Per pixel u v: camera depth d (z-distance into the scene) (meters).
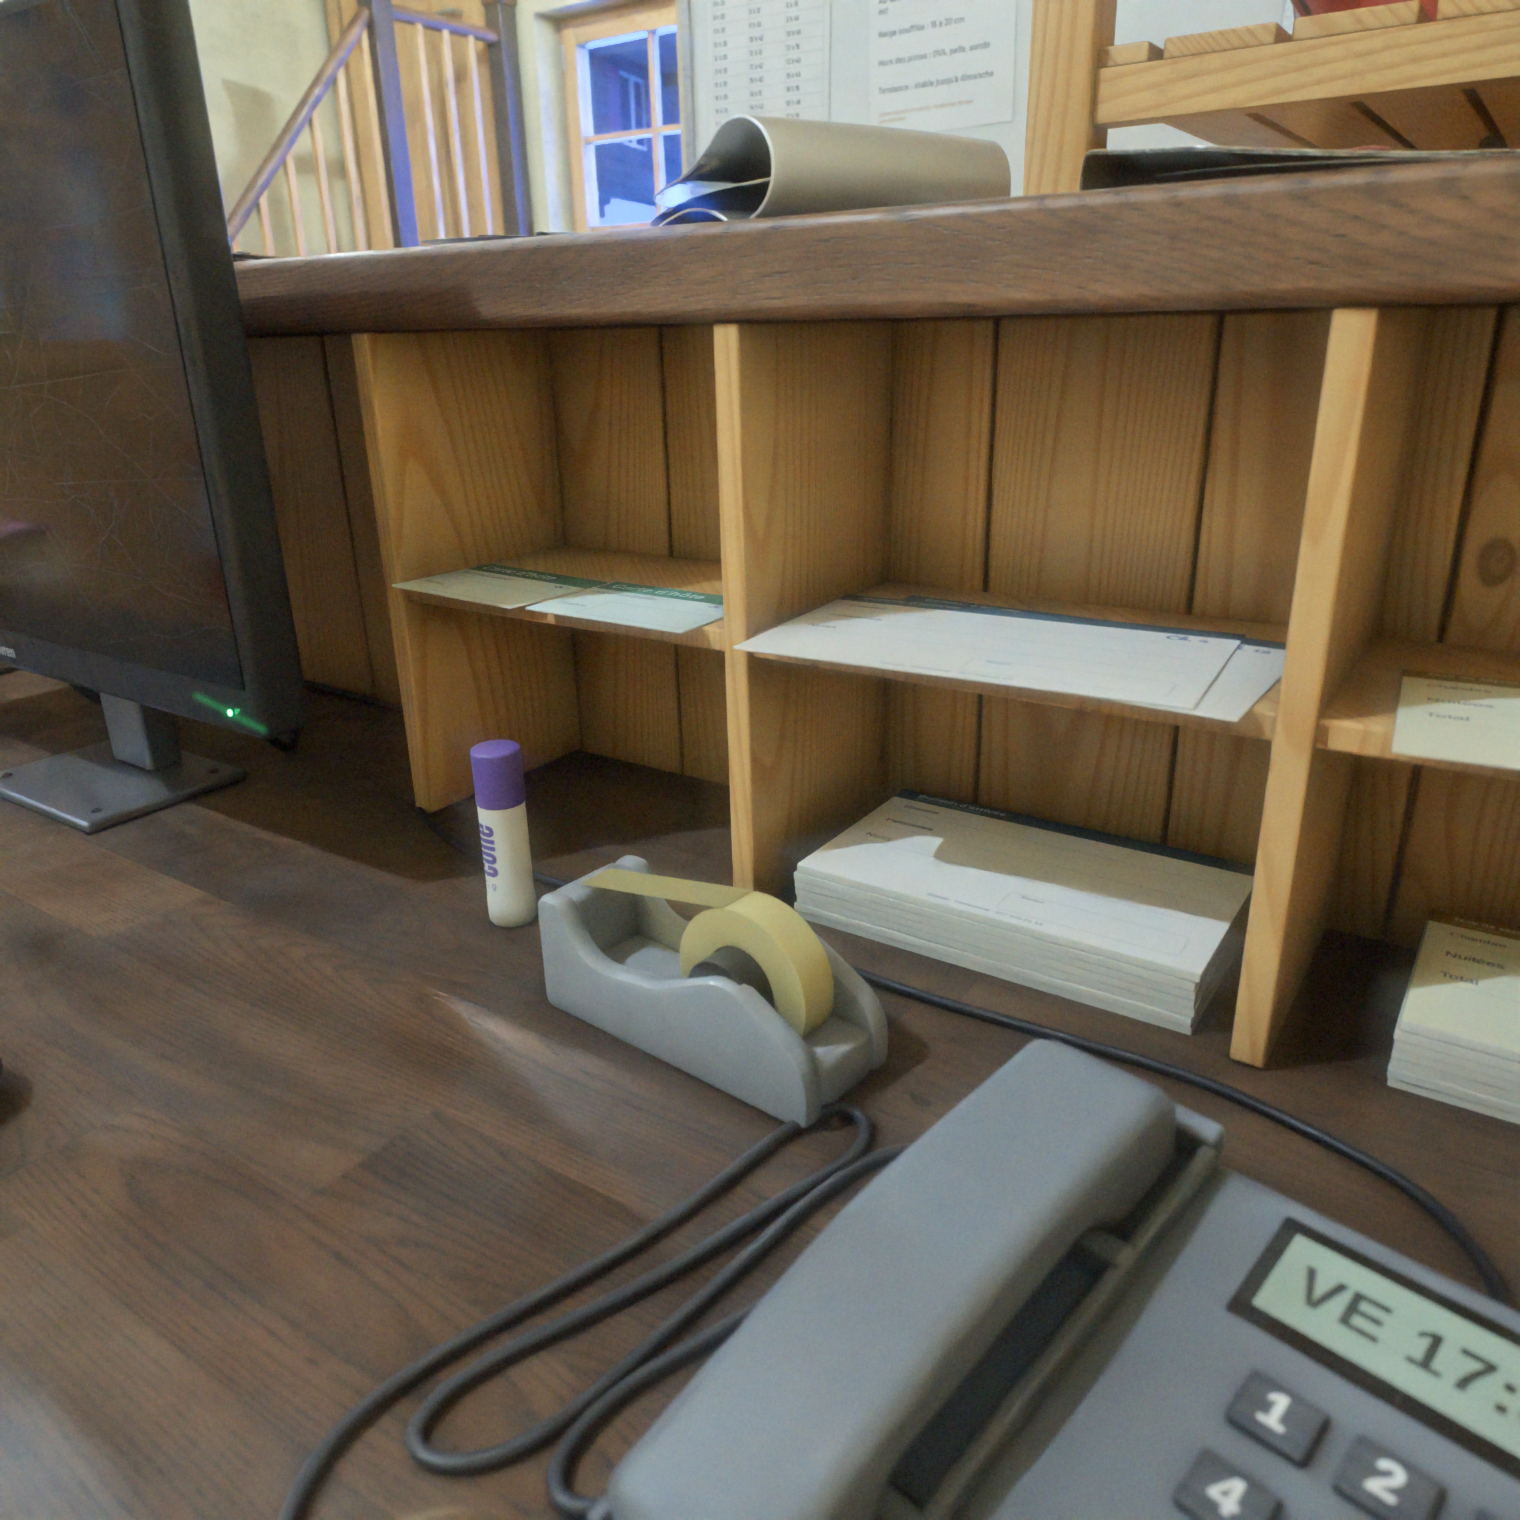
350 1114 0.455
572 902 0.504
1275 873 0.439
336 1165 0.427
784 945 0.445
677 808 0.736
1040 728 0.635
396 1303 0.366
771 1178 0.415
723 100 1.697
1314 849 0.474
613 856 0.671
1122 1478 0.261
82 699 0.989
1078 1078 0.323
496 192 4.364
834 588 0.607
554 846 0.686
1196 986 0.486
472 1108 0.457
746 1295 0.366
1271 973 0.452
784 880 0.618
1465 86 0.609
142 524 0.585
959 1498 0.258
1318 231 0.365
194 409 0.531
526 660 0.778
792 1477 0.240
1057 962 0.518
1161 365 0.543
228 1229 0.398
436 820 0.727
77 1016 0.525
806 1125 0.436
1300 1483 0.254
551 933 0.505
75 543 0.629
